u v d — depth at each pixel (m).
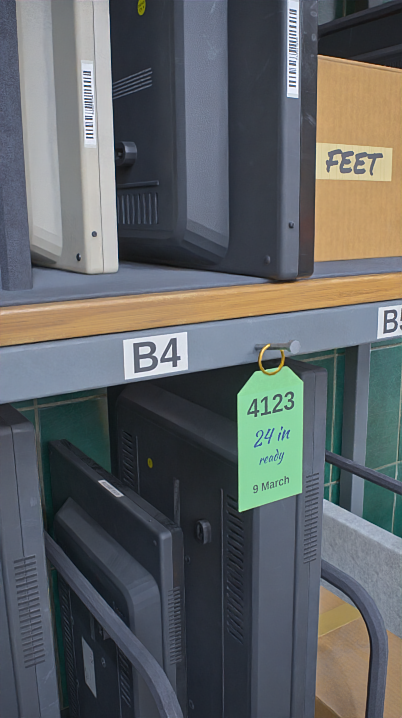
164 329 0.365
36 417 0.968
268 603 0.635
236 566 0.653
